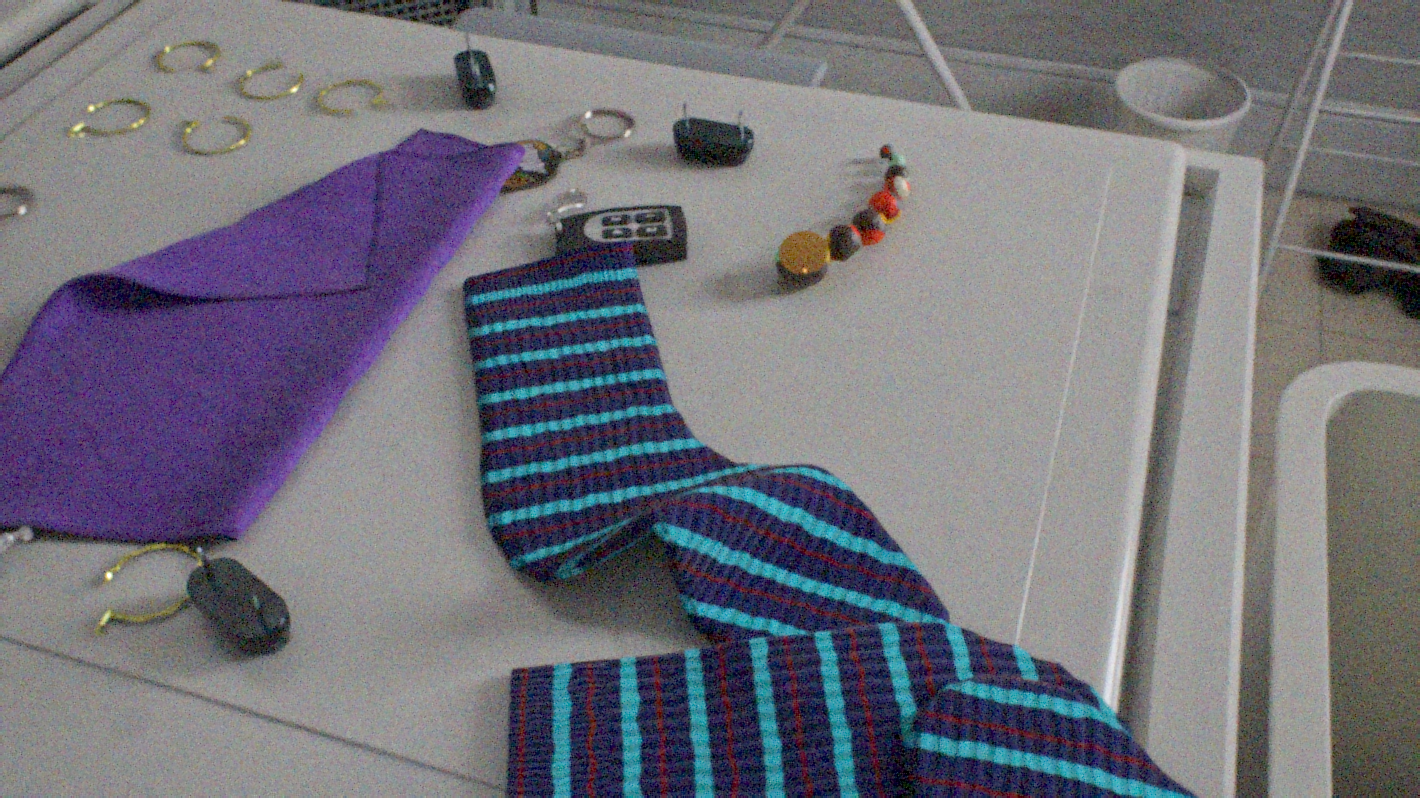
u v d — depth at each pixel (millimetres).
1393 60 1892
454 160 630
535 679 410
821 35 2306
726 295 559
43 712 413
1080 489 475
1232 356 545
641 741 393
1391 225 2022
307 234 587
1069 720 392
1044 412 503
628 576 447
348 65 708
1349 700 739
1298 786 461
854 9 2265
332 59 713
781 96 681
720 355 530
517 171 626
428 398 514
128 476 482
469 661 422
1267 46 2080
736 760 388
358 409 510
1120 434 496
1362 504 653
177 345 535
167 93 688
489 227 598
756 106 674
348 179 605
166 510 469
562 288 555
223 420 502
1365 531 663
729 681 406
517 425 495
